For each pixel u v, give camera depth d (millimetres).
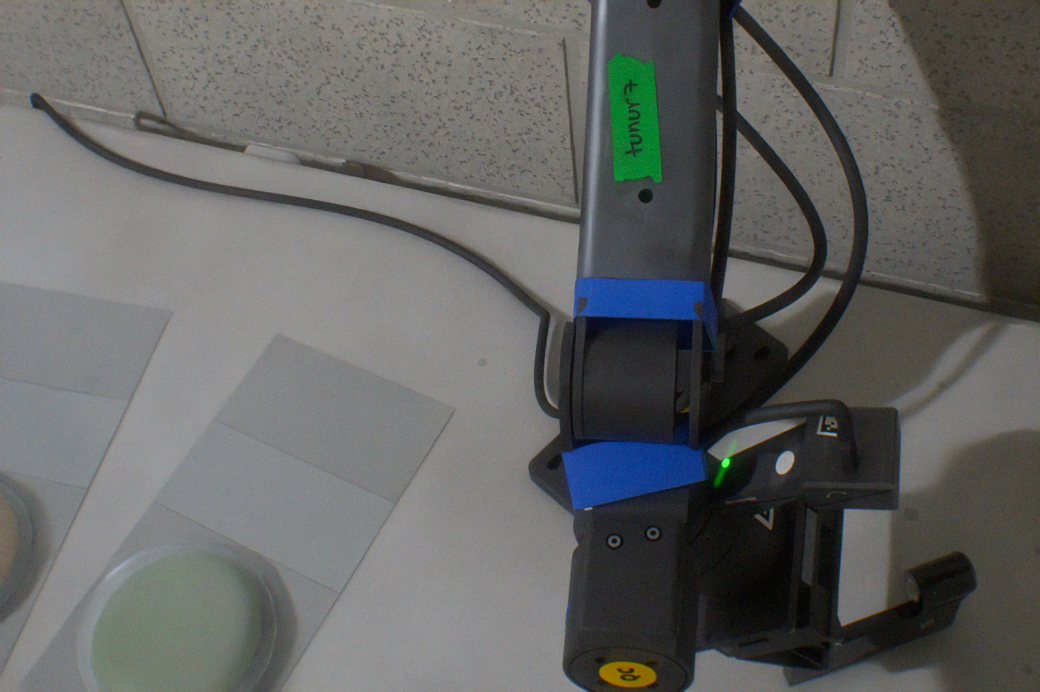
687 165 629
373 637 854
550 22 1051
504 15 1061
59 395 983
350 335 1005
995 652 826
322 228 1072
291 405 968
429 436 946
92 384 988
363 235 1065
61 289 1046
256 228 1075
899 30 951
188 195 1101
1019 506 888
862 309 995
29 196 1110
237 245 1065
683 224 622
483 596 869
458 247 1042
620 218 625
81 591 884
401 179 1259
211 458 944
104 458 948
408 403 964
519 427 947
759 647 723
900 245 1115
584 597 609
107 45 1246
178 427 961
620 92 638
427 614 863
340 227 1071
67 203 1103
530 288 1024
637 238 622
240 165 1120
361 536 900
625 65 640
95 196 1106
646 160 631
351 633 857
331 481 928
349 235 1066
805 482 628
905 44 958
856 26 960
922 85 981
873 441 632
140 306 1032
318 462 938
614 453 640
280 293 1033
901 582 859
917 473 908
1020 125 981
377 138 1224
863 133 1035
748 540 693
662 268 617
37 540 909
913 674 820
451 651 846
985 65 950
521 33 1070
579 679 636
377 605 868
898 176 1057
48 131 1157
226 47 1195
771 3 969
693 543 680
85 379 991
